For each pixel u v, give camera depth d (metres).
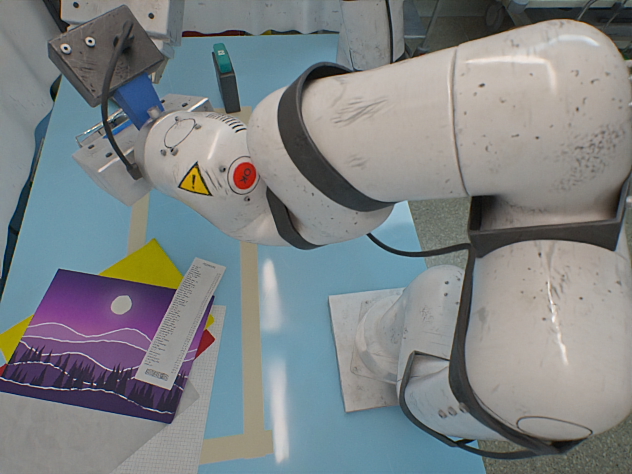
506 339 0.182
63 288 0.654
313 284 0.689
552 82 0.145
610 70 0.144
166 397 0.579
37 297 0.644
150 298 0.654
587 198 0.182
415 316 0.388
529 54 0.151
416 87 0.174
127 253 0.694
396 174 0.190
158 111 0.302
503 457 0.243
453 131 0.167
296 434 0.572
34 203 0.731
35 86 0.793
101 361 0.599
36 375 0.584
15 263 0.670
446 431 0.287
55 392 0.574
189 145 0.255
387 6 0.451
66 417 0.559
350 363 0.612
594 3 1.841
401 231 0.755
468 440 0.312
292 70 0.962
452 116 0.166
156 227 0.723
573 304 0.172
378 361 0.544
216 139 0.254
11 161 0.712
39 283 0.656
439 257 1.711
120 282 0.664
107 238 0.705
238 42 1.001
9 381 0.578
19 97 0.764
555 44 0.147
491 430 0.216
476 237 0.205
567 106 0.144
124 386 0.584
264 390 0.598
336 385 0.609
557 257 0.185
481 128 0.160
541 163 0.159
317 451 0.563
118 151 0.287
